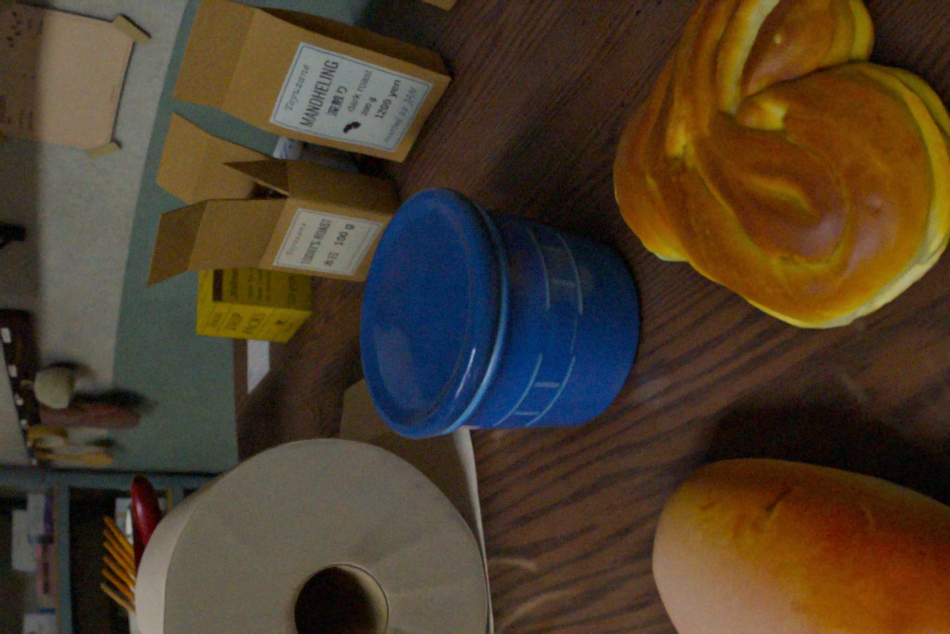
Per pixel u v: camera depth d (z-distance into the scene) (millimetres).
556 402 274
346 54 416
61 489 1551
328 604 400
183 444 1610
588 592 300
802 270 181
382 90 445
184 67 399
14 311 921
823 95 168
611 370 280
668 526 215
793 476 183
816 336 215
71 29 529
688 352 266
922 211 153
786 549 164
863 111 159
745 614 169
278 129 450
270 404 798
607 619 287
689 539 199
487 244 237
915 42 181
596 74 328
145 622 322
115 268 903
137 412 1374
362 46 437
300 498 323
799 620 153
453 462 413
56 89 587
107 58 577
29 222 757
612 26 319
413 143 502
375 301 314
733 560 178
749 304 241
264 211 453
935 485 170
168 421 1456
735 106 209
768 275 193
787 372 224
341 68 423
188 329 1111
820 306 181
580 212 332
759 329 236
